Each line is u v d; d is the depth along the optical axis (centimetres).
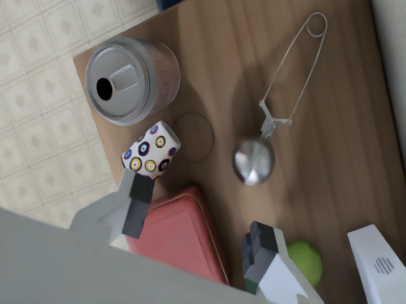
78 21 122.2
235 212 40.4
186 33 36.9
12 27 126.6
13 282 7.6
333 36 34.7
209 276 35.3
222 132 38.6
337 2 34.0
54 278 8.1
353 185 37.5
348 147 36.7
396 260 31.0
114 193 12.5
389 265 30.8
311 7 34.4
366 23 33.9
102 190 135.0
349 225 38.5
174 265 35.7
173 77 33.4
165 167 37.3
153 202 40.3
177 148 37.1
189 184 40.6
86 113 129.2
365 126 36.0
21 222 8.9
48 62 127.3
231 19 35.9
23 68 129.4
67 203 138.8
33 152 136.3
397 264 30.5
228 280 38.8
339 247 39.3
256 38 35.9
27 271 8.0
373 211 37.8
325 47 35.0
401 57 30.1
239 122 38.0
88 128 130.3
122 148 40.9
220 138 38.8
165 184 41.0
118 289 8.6
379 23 33.0
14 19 125.8
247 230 40.6
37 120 133.0
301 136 37.3
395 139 35.8
